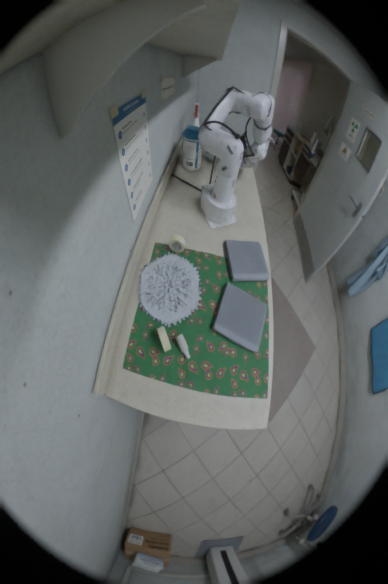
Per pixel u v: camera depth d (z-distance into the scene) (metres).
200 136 0.435
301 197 1.946
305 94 1.507
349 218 0.817
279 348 1.254
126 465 0.624
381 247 0.582
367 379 0.601
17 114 0.055
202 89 1.085
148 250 0.550
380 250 0.621
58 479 0.130
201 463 0.875
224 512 0.626
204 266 0.527
